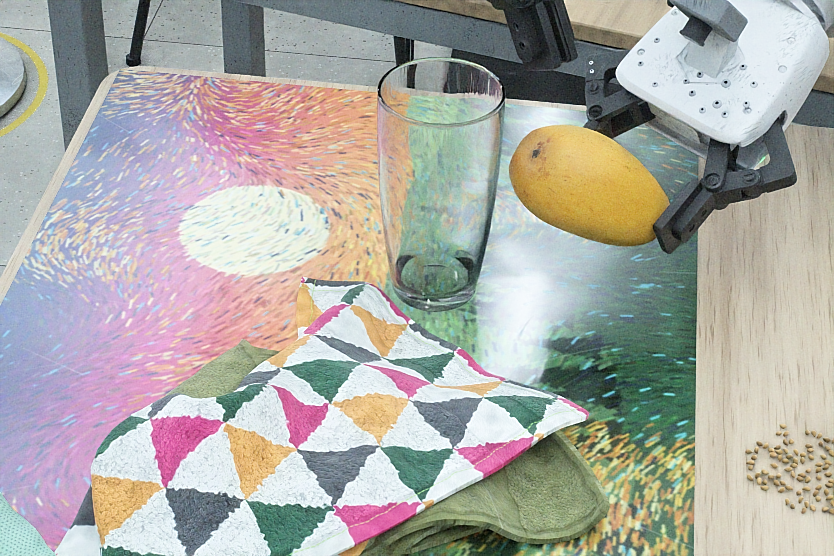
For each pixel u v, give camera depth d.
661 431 1.043
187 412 0.931
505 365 1.086
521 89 2.699
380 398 0.989
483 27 1.504
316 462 0.949
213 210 1.206
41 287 1.136
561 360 1.091
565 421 1.005
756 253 1.183
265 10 2.902
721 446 1.035
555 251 1.178
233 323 1.112
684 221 1.064
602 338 1.108
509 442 0.986
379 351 1.075
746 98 1.067
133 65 2.755
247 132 1.282
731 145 1.091
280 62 2.776
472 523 0.945
